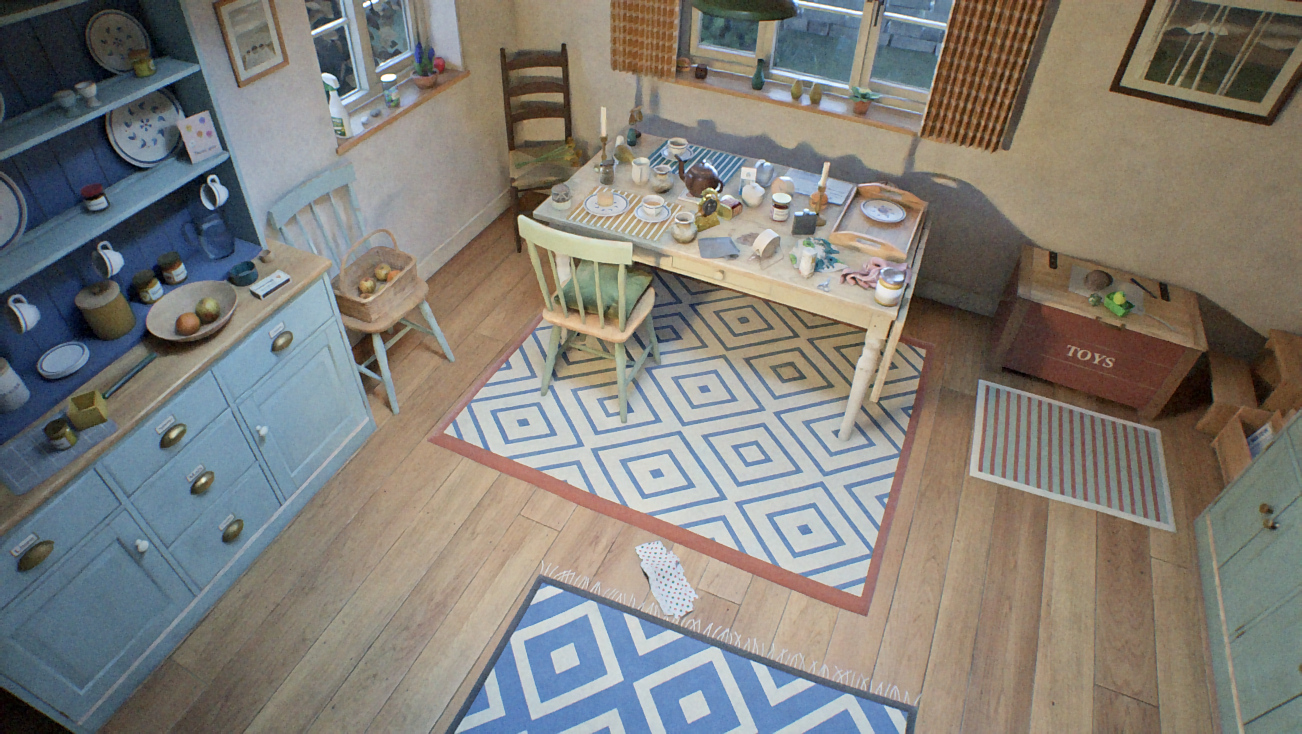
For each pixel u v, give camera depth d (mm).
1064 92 2877
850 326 3590
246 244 2499
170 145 2195
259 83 2488
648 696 2234
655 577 2532
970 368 3384
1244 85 2552
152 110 2118
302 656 2297
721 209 2891
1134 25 2609
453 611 2446
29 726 2075
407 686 2240
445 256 3921
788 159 3660
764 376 3320
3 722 2081
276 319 2338
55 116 1772
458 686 2248
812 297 2655
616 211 2909
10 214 1816
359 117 3165
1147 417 3127
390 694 2218
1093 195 3076
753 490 2846
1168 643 2339
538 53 3900
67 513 1801
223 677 2225
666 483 2867
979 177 3274
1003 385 3301
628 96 3833
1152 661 2292
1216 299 3088
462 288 3780
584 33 3706
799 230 2815
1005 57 2801
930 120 3113
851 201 2993
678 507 2783
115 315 2075
